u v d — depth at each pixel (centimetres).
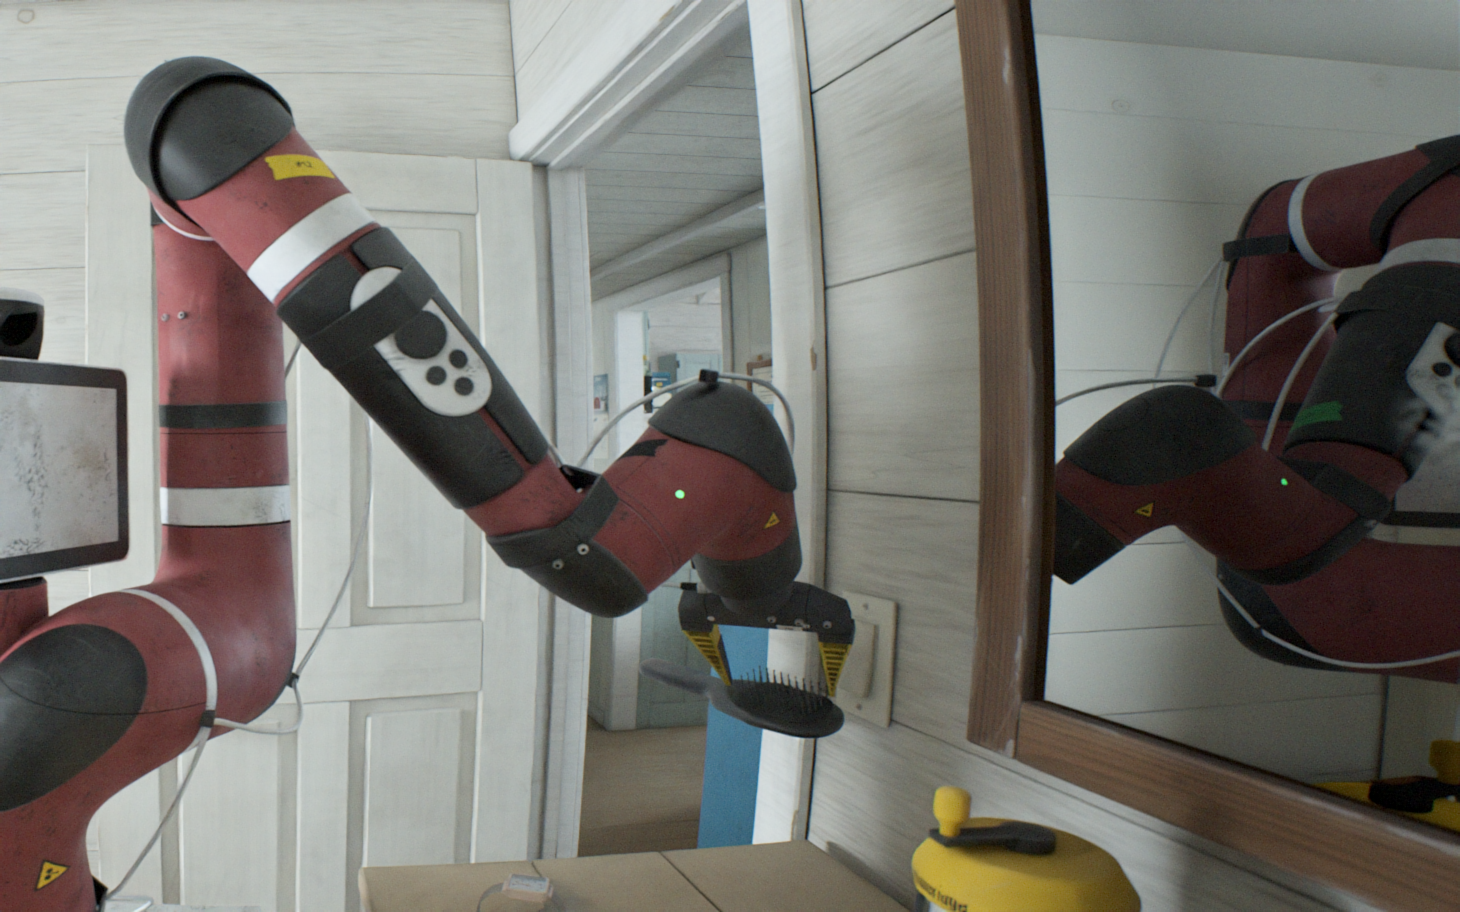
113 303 151.2
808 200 76.2
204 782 154.8
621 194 233.0
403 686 157.8
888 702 67.0
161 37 167.7
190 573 70.9
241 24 167.1
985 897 36.8
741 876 68.5
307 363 154.8
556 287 162.1
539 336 163.5
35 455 64.7
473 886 70.8
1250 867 37.8
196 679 60.4
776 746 81.3
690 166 205.0
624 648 399.7
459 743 160.0
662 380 639.4
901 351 66.6
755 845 73.9
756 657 217.7
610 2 119.1
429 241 157.1
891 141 66.1
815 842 76.3
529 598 159.9
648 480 56.0
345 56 166.6
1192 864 41.0
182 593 66.6
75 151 168.7
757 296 279.0
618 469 58.1
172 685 58.6
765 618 67.5
